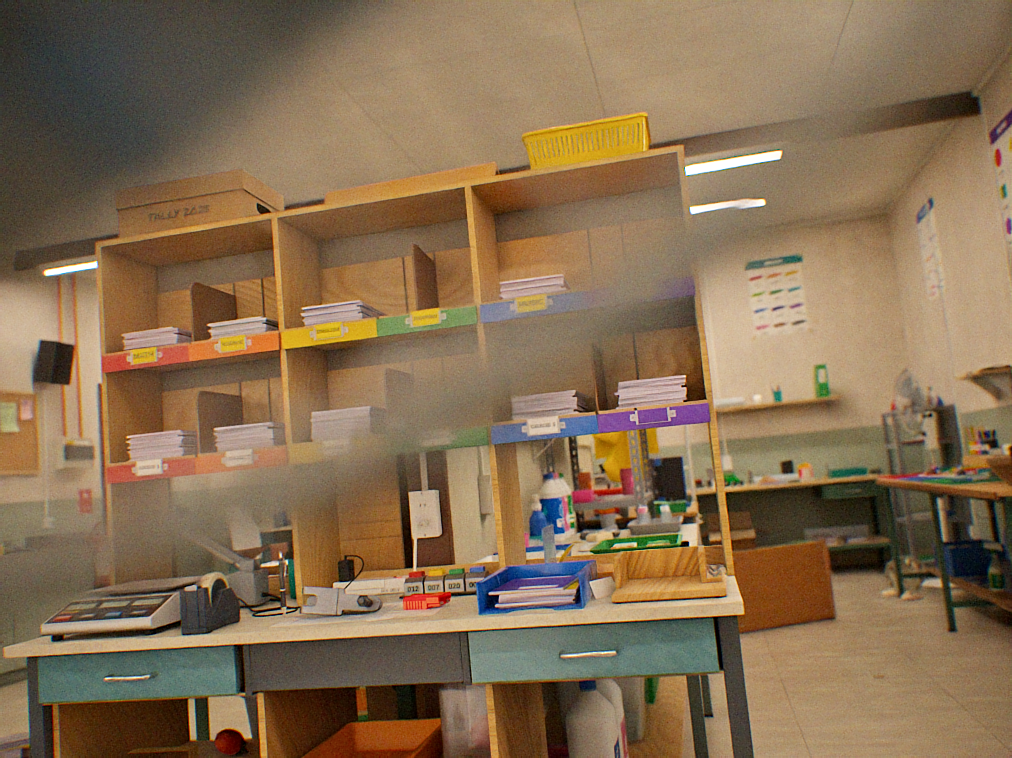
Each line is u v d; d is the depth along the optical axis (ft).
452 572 6.622
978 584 15.849
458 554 7.773
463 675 5.530
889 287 24.961
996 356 17.745
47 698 6.055
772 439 25.275
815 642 15.078
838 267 25.304
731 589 5.561
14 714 15.343
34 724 6.132
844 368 25.028
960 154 18.476
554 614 5.273
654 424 6.340
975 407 19.430
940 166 19.902
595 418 6.434
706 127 17.736
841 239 25.354
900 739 9.758
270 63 0.290
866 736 9.966
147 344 7.370
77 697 6.007
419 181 7.288
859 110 0.277
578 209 7.467
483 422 0.311
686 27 13.578
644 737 8.966
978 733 9.715
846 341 25.080
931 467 17.987
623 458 19.154
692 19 13.349
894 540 18.715
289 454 0.299
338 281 7.849
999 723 9.983
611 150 6.744
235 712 13.958
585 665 5.305
